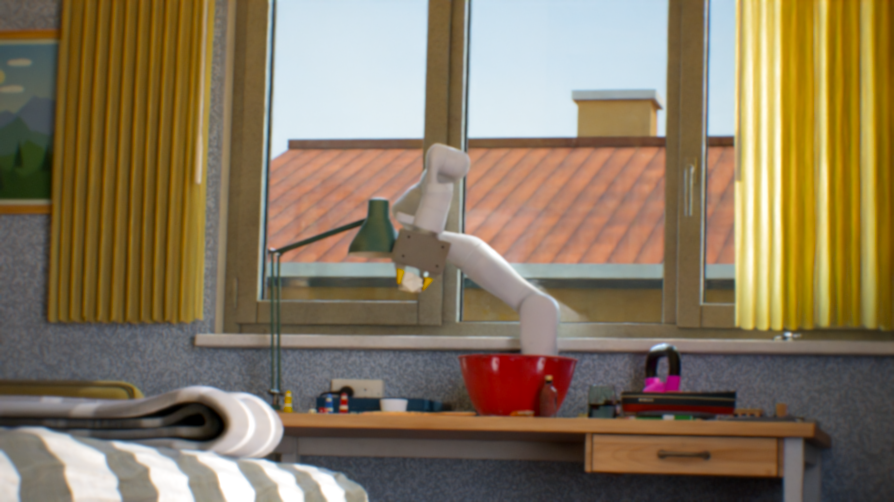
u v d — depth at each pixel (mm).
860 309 5614
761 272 5697
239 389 5995
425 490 5856
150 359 6057
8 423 2228
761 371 5707
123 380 6067
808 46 5737
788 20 5738
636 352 5777
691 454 4985
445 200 5512
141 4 6115
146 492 1789
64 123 6150
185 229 6013
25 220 6184
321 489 2430
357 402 5594
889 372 5640
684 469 5028
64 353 6114
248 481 2127
